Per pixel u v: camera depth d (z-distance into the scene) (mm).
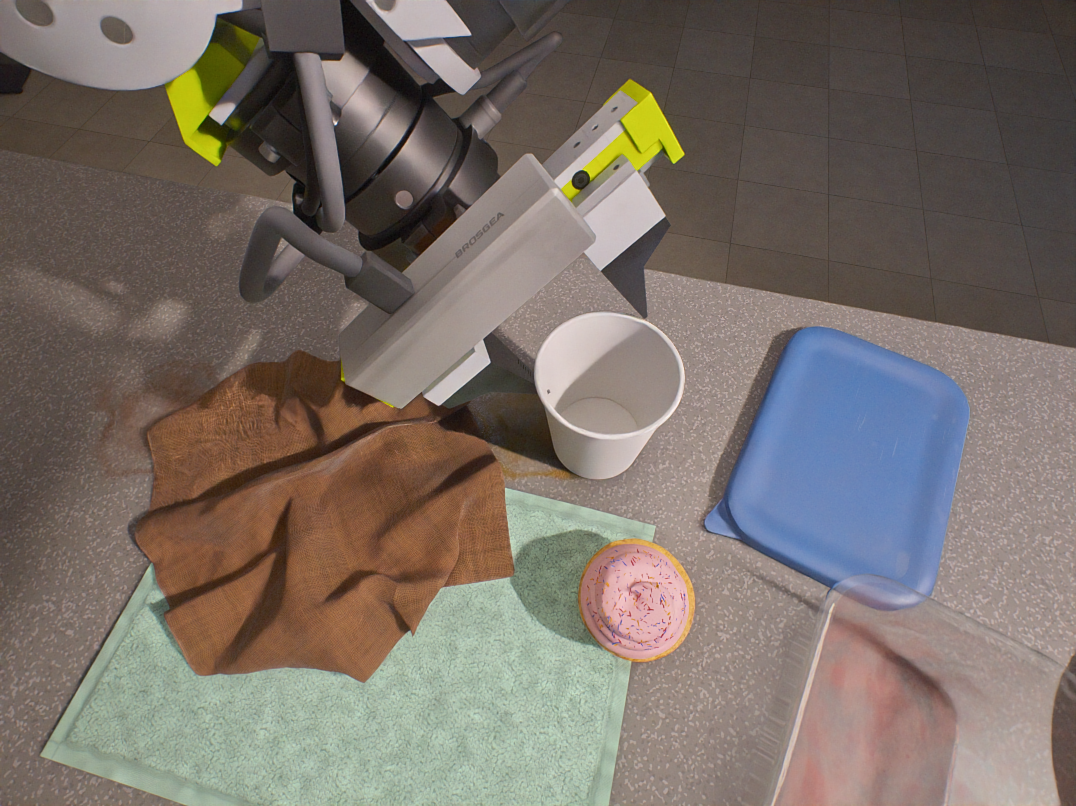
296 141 157
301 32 130
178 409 375
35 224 462
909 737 279
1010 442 358
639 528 328
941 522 320
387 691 288
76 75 126
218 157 174
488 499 327
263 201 473
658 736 280
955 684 281
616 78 2073
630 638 252
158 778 270
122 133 1941
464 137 200
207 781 270
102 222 463
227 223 461
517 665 293
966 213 1712
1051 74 2060
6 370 392
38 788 272
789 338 399
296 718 282
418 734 278
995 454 354
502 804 264
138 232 457
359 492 339
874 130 1911
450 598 310
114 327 409
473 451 354
